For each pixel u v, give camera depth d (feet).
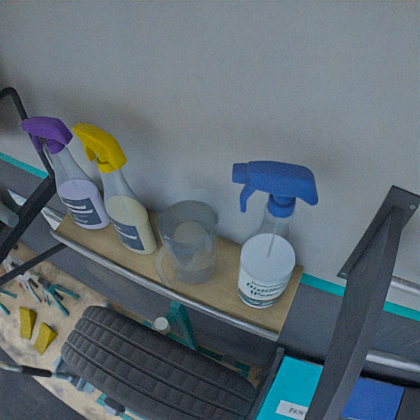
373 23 0.731
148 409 1.979
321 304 2.213
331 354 1.289
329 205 1.427
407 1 0.609
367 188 1.240
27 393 4.619
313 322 2.533
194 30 1.041
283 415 2.728
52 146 1.565
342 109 1.031
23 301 5.948
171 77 1.266
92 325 2.517
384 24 0.713
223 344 4.613
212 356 4.214
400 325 1.961
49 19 1.229
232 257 1.981
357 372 0.957
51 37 1.327
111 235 2.106
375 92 0.911
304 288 2.133
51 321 5.701
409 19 0.651
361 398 2.727
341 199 1.362
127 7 1.052
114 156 1.367
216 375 2.290
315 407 1.072
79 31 1.237
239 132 1.347
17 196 3.746
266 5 0.854
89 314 2.683
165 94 1.356
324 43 0.872
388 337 2.190
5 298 5.961
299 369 3.054
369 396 2.724
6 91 1.616
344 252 1.634
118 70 1.351
